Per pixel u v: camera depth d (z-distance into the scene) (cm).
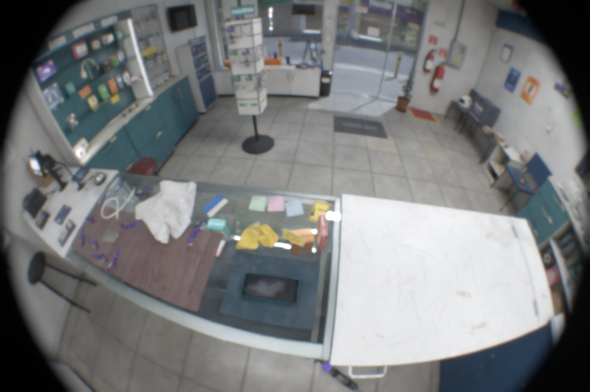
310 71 304.6
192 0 206.4
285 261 59.5
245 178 215.6
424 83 305.3
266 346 44.7
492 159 218.3
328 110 317.0
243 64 163.8
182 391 87.9
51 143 89.7
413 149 255.2
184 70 252.0
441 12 191.0
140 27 144.1
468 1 152.0
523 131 167.6
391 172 223.3
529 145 158.8
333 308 51.4
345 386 96.9
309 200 75.7
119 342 100.9
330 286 55.5
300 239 61.3
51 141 89.3
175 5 180.1
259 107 199.5
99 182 80.7
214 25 276.1
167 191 73.7
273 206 72.1
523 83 146.1
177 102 234.0
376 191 204.3
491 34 176.7
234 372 102.8
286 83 326.7
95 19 70.6
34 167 56.9
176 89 224.1
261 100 200.2
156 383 87.4
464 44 217.9
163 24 178.7
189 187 74.4
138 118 168.3
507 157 204.9
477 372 59.9
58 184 83.9
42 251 77.4
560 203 91.2
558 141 103.6
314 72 303.8
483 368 57.3
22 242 63.0
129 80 148.5
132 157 171.8
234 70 169.1
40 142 77.3
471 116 257.2
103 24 81.4
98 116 138.1
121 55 132.5
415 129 292.5
